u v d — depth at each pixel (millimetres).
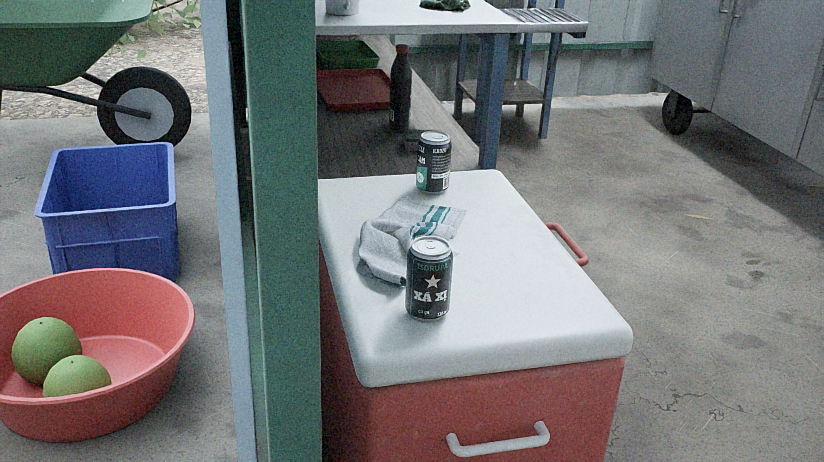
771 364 1908
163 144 2349
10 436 1577
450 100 3508
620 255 2376
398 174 1725
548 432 1132
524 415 1138
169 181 2108
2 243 2280
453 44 3383
